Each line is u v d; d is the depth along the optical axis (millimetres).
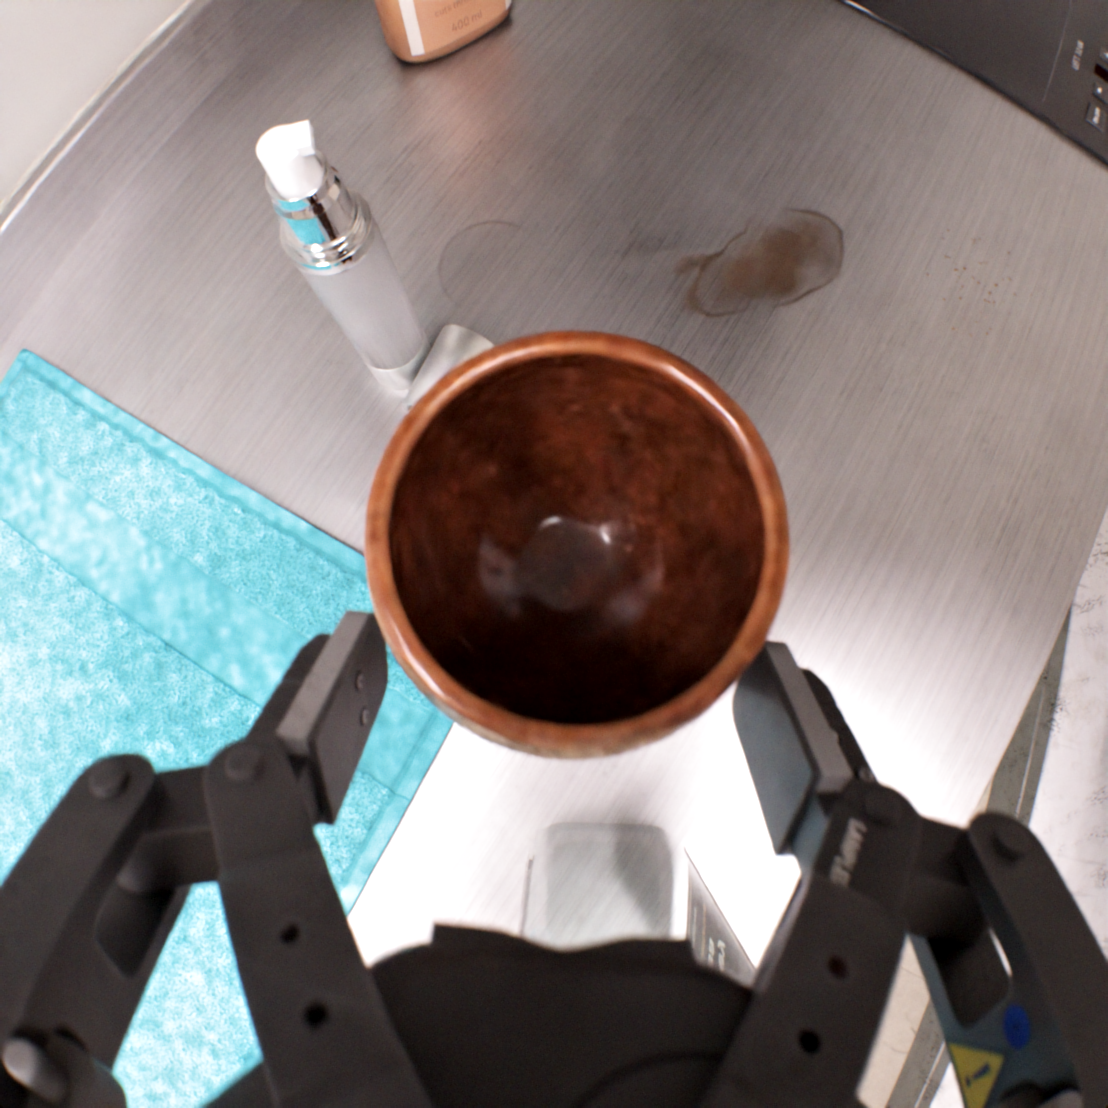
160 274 329
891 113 342
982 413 308
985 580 293
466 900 272
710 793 279
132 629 291
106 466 306
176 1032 256
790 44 352
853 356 314
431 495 129
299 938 58
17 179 284
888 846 74
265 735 91
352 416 312
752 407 310
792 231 327
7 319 318
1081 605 387
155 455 306
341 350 319
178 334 322
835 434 307
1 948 51
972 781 277
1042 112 340
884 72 348
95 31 269
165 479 304
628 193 332
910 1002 999
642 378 114
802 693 103
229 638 290
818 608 293
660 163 336
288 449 310
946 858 77
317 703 93
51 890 59
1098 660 380
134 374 319
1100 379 311
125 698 285
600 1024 55
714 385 104
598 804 279
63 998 53
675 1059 52
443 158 338
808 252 325
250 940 54
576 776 281
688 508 138
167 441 307
